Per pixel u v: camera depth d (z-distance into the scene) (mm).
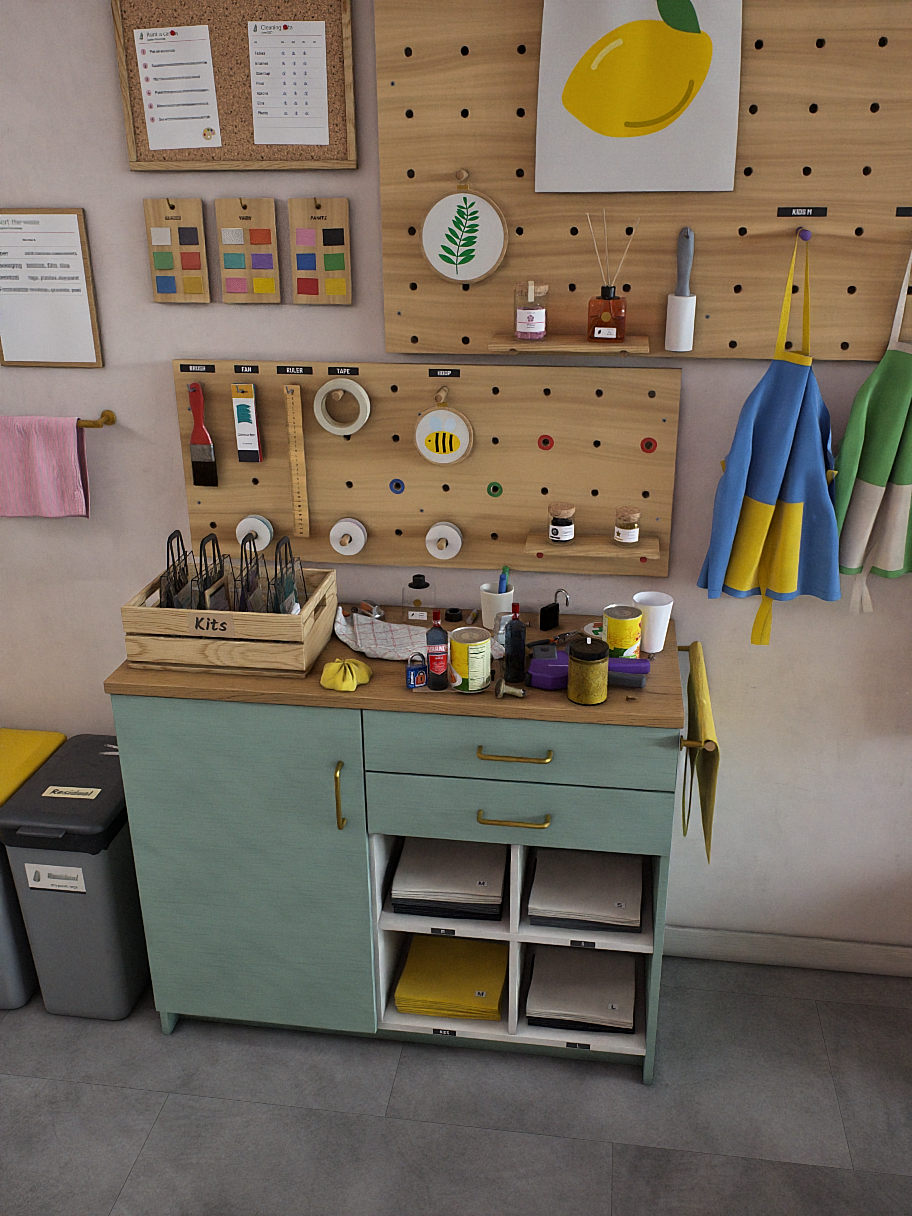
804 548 2162
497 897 2192
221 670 2087
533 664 2035
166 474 2377
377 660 2143
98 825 2250
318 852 2152
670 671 2088
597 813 2027
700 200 1982
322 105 2035
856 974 2592
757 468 2114
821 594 2184
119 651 2565
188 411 2275
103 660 2581
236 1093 2268
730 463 2094
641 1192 2043
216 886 2221
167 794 2151
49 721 2670
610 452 2181
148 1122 2200
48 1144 2152
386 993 2356
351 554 2301
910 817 2434
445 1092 2267
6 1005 2492
